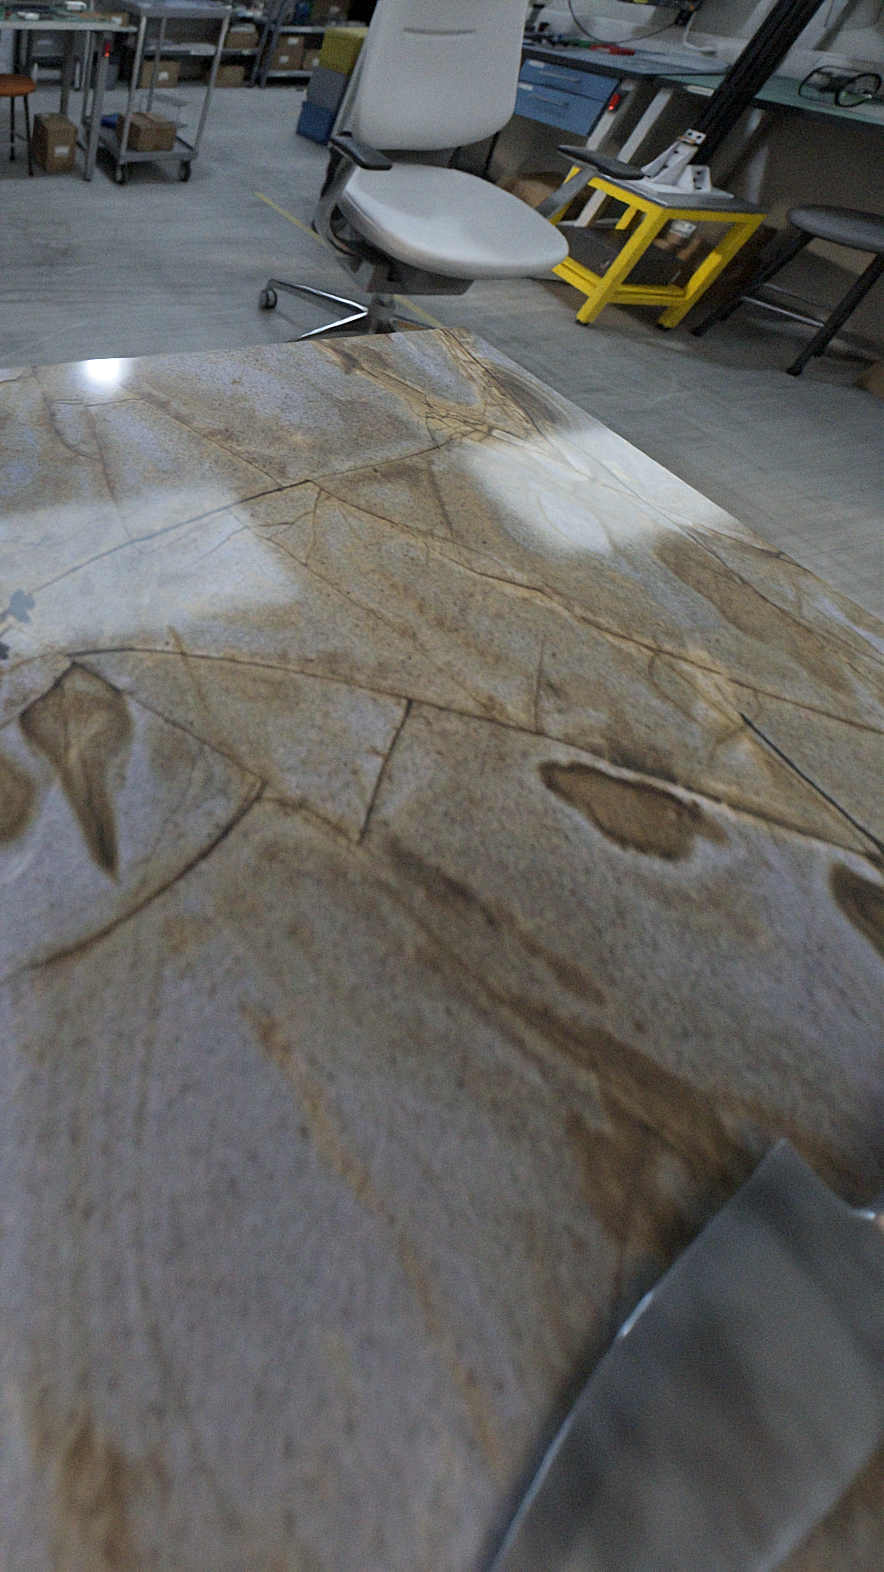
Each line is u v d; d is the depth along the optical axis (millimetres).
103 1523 166
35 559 412
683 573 422
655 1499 168
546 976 256
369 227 1505
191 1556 163
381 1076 232
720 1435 175
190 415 538
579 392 1779
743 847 295
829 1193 208
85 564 411
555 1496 169
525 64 2480
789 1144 217
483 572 417
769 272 1898
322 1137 220
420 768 318
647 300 2009
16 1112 222
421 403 563
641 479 494
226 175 3186
